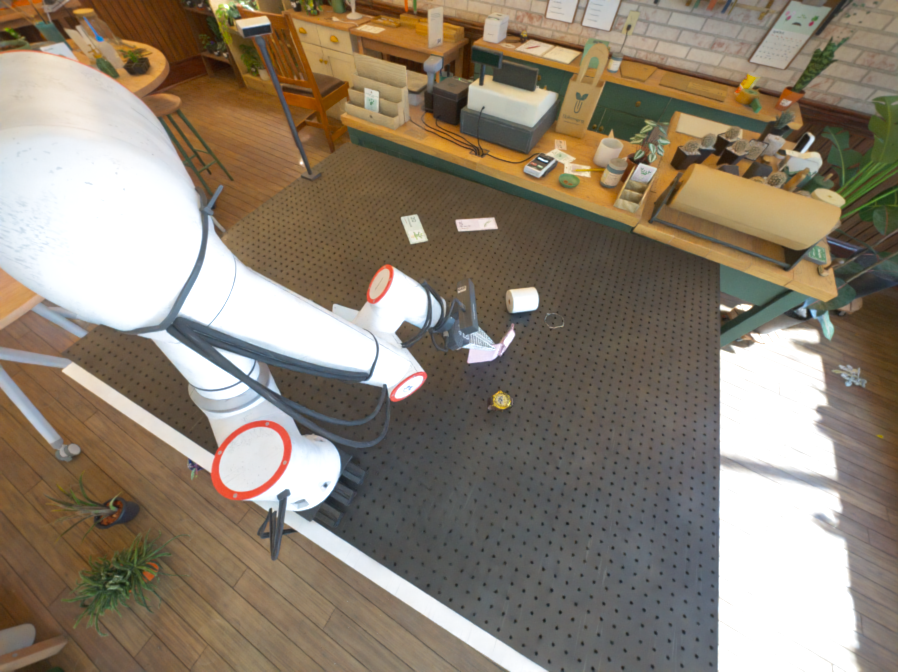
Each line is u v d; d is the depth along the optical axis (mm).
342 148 1363
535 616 552
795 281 1024
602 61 1189
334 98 2656
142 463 1439
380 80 1378
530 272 1007
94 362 775
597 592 574
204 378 408
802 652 1182
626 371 827
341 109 3121
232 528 1321
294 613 1183
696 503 662
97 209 159
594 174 1275
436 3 2399
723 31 1807
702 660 529
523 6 2163
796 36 1684
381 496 644
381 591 1231
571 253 1064
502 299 941
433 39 2254
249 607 1187
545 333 881
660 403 782
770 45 1752
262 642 1136
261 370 504
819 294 1017
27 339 1755
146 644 1118
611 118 2113
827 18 1596
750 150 1393
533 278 993
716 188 984
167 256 178
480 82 1252
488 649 528
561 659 523
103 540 1278
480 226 1118
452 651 1146
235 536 1306
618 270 1030
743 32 1773
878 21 1532
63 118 171
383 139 1459
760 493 1485
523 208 1187
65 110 177
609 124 2150
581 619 552
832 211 909
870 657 1180
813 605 1261
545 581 580
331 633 1158
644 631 547
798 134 1961
